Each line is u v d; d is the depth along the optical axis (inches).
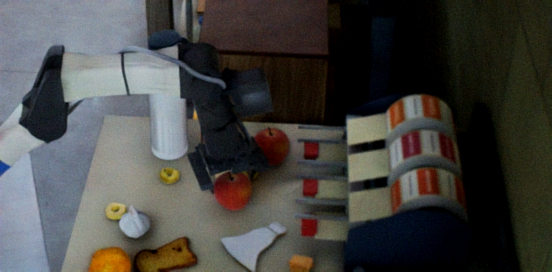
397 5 78.64
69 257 62.75
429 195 56.44
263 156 60.61
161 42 64.29
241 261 60.84
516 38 59.39
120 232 64.21
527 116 55.69
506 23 62.58
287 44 76.39
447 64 86.85
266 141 66.74
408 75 116.03
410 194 57.23
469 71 75.66
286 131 71.03
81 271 61.69
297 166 67.92
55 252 111.39
